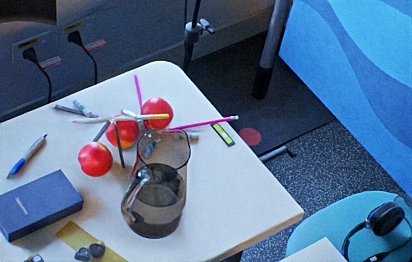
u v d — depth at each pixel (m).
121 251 2.219
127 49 3.398
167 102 2.401
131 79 2.516
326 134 3.505
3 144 2.351
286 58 3.339
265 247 3.204
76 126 2.408
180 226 2.276
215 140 2.434
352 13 3.007
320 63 3.208
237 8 3.590
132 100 2.476
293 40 3.276
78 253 2.187
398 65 2.928
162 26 3.420
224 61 3.635
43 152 2.352
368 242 2.563
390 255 2.549
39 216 2.208
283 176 3.376
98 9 3.181
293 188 3.353
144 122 2.413
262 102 3.545
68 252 2.202
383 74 2.993
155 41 3.454
